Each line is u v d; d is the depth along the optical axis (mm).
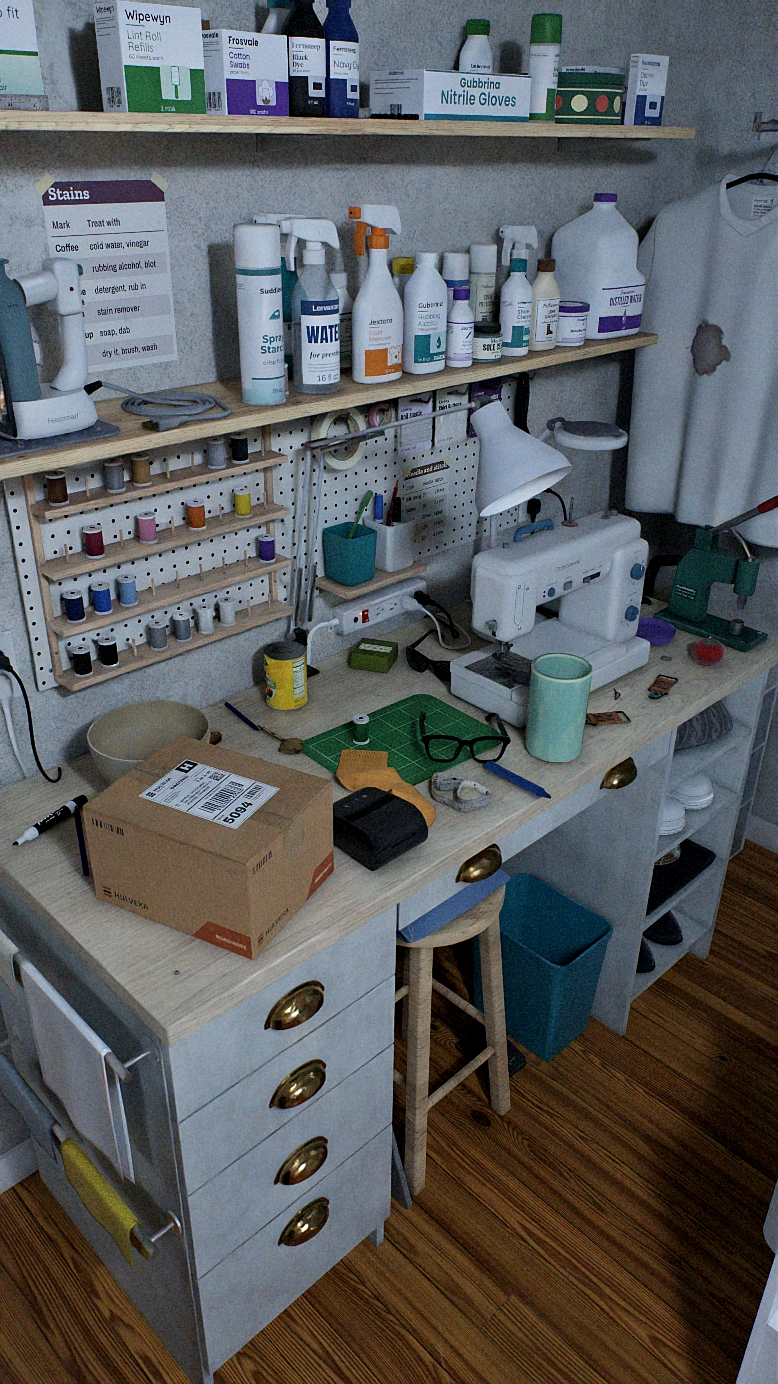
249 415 1452
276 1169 1497
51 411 1293
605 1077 2198
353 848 1451
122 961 1280
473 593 1762
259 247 1399
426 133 1470
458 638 2113
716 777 2311
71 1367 1670
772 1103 2144
